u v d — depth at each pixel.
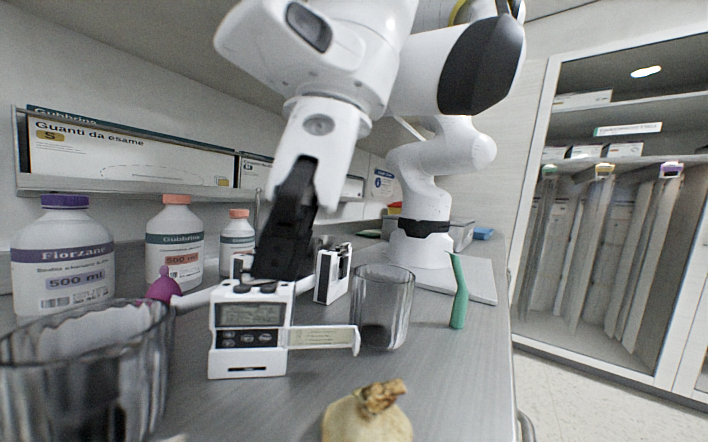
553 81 1.156
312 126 0.153
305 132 0.143
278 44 0.129
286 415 0.157
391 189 1.278
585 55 1.089
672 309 0.977
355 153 0.932
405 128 0.651
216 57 0.359
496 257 0.694
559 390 1.053
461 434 0.152
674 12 1.349
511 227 1.279
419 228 0.502
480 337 0.265
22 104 0.293
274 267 0.147
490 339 0.263
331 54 0.138
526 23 1.730
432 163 0.488
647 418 0.935
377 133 0.716
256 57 0.145
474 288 0.395
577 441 0.824
